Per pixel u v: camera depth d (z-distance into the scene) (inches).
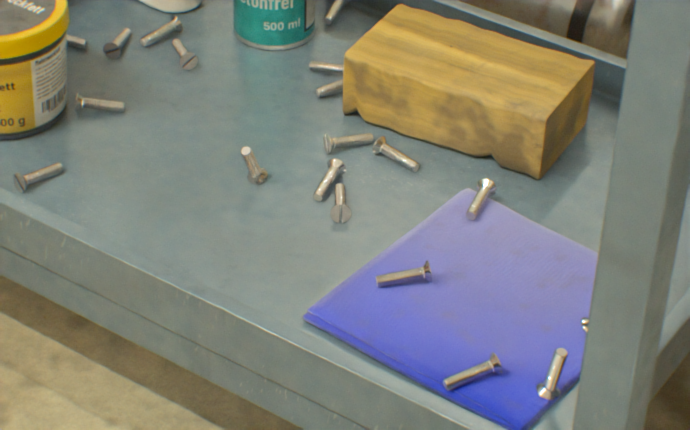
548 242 43.69
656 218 30.80
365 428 39.09
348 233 44.23
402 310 41.29
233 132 47.90
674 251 32.23
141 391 47.71
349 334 40.68
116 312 42.65
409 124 47.53
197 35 52.16
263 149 47.25
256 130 48.01
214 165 46.57
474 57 47.41
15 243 43.63
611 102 49.62
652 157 30.16
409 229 44.43
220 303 39.99
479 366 39.11
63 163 46.49
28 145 47.15
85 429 46.43
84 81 49.88
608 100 49.70
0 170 46.15
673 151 29.86
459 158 47.12
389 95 47.31
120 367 48.50
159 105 48.94
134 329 42.56
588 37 59.40
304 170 46.48
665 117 29.56
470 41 48.11
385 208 45.15
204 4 53.71
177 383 48.01
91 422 46.66
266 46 51.45
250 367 40.37
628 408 33.67
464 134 46.77
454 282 42.32
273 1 50.47
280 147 47.35
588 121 48.78
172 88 49.69
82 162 46.54
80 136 47.56
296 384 39.65
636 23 28.93
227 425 46.68
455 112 46.47
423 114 47.08
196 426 46.62
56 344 49.23
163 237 43.91
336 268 43.03
